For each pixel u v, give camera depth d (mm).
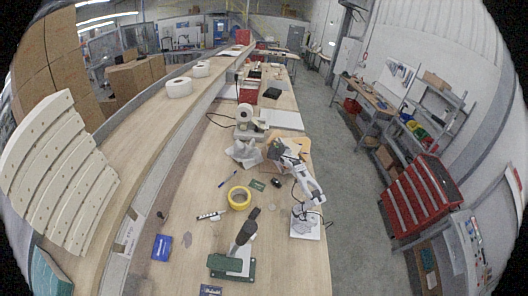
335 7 4312
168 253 500
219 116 1239
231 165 885
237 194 757
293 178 863
